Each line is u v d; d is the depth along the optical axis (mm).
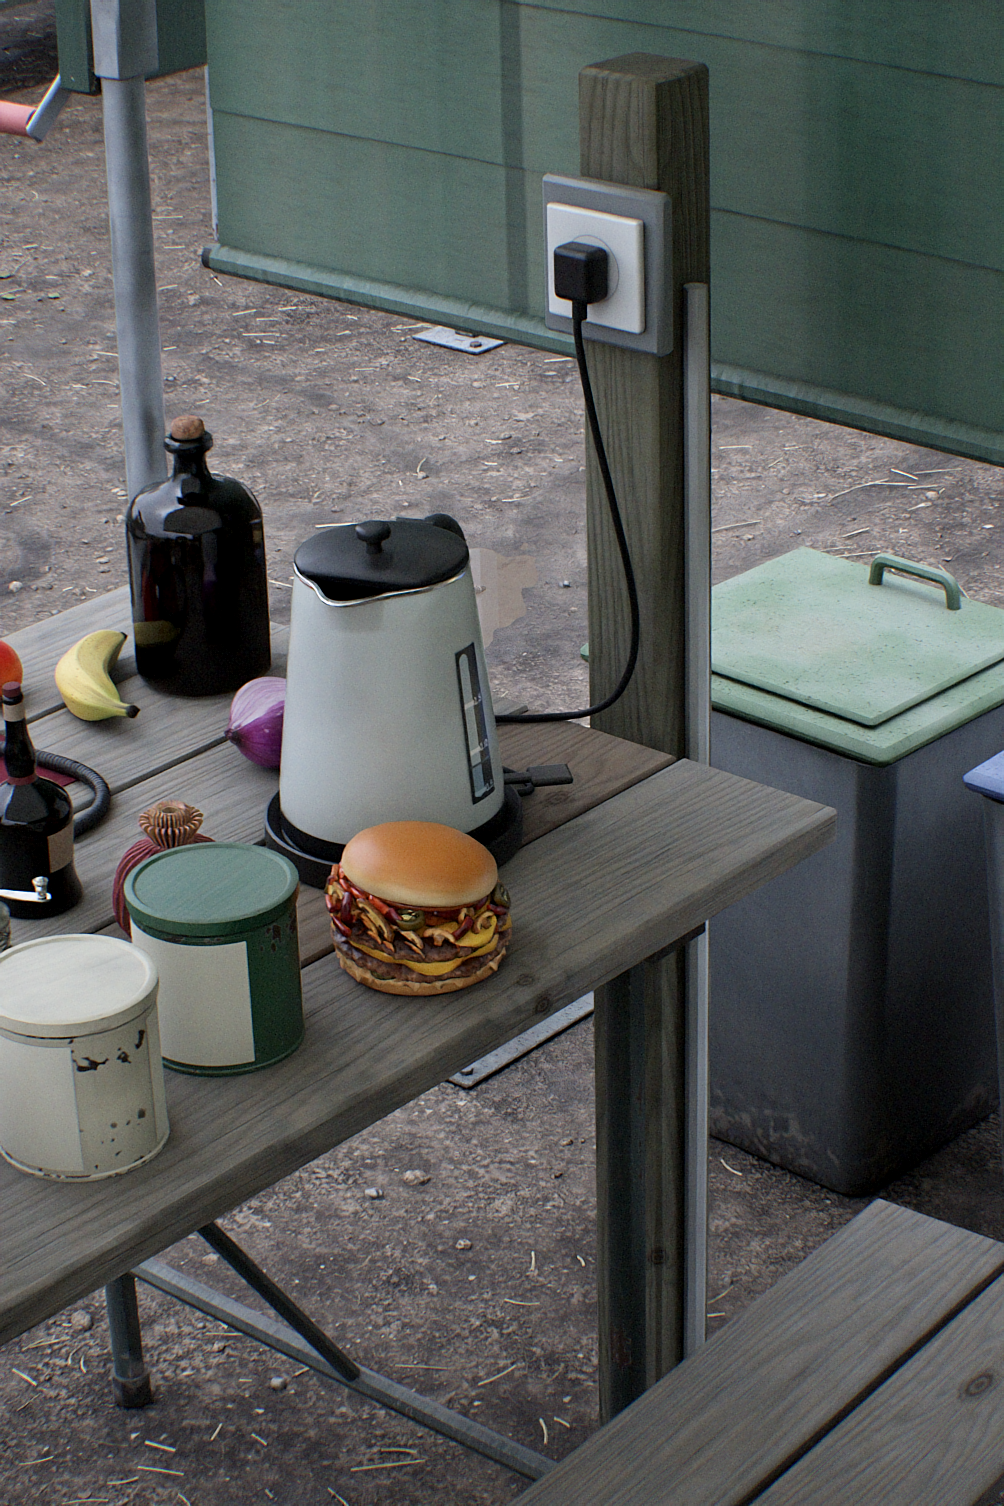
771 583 3246
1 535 4865
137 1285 3094
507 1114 3366
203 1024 2001
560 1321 3028
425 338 5636
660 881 2237
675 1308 2718
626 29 2457
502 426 5241
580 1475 2120
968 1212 3175
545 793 2364
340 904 2089
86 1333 3024
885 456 5081
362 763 2200
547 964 2136
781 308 2460
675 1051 2606
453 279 2674
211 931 1970
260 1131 1958
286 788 2256
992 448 2359
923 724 2964
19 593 4663
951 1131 3279
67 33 2772
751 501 4918
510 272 2630
